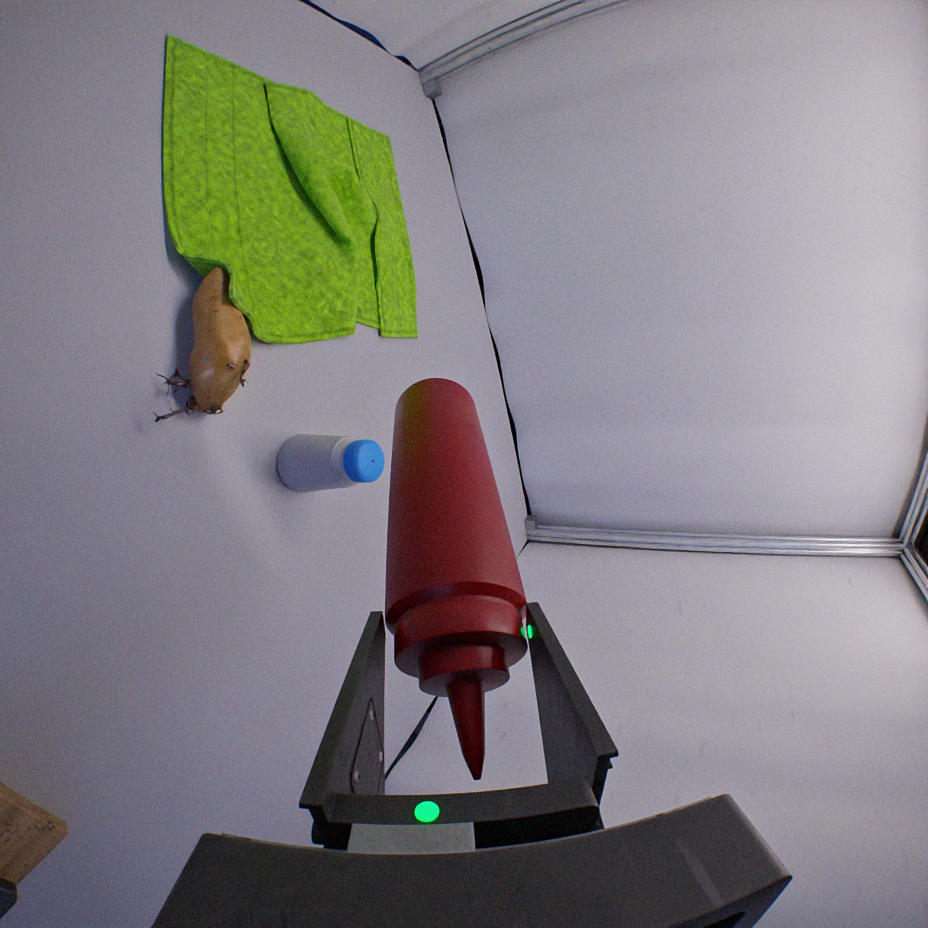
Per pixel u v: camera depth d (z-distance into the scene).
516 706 0.537
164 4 0.145
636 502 0.804
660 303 0.574
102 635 0.191
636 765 0.404
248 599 0.309
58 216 0.145
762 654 0.478
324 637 0.388
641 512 0.811
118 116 0.157
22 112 0.101
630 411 0.713
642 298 0.583
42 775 0.130
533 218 0.603
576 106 0.456
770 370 0.535
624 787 0.381
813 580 0.554
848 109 0.266
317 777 0.055
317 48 0.300
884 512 0.514
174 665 0.239
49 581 0.163
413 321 0.512
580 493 0.859
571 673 0.088
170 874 0.184
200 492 0.272
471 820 0.052
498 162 0.562
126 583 0.213
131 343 0.213
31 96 0.102
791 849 0.230
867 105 0.248
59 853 0.120
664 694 0.485
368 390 0.452
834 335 0.452
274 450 0.339
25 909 0.086
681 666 0.522
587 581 0.762
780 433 0.579
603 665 0.574
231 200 0.262
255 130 0.263
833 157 0.318
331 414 0.402
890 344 0.400
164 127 0.189
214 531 0.283
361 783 0.073
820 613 0.493
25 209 0.125
